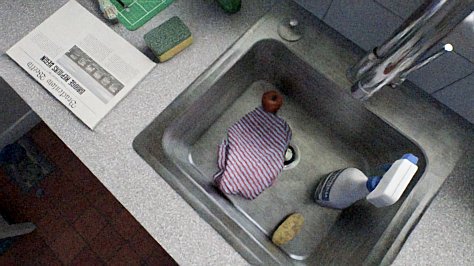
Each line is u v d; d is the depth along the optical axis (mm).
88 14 533
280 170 581
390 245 410
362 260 410
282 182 608
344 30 521
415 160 355
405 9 405
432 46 179
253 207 591
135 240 1249
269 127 634
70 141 462
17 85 494
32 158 1361
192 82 493
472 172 447
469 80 419
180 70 505
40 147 1388
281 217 585
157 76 501
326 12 522
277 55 564
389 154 539
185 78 500
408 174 348
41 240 1248
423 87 491
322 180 595
